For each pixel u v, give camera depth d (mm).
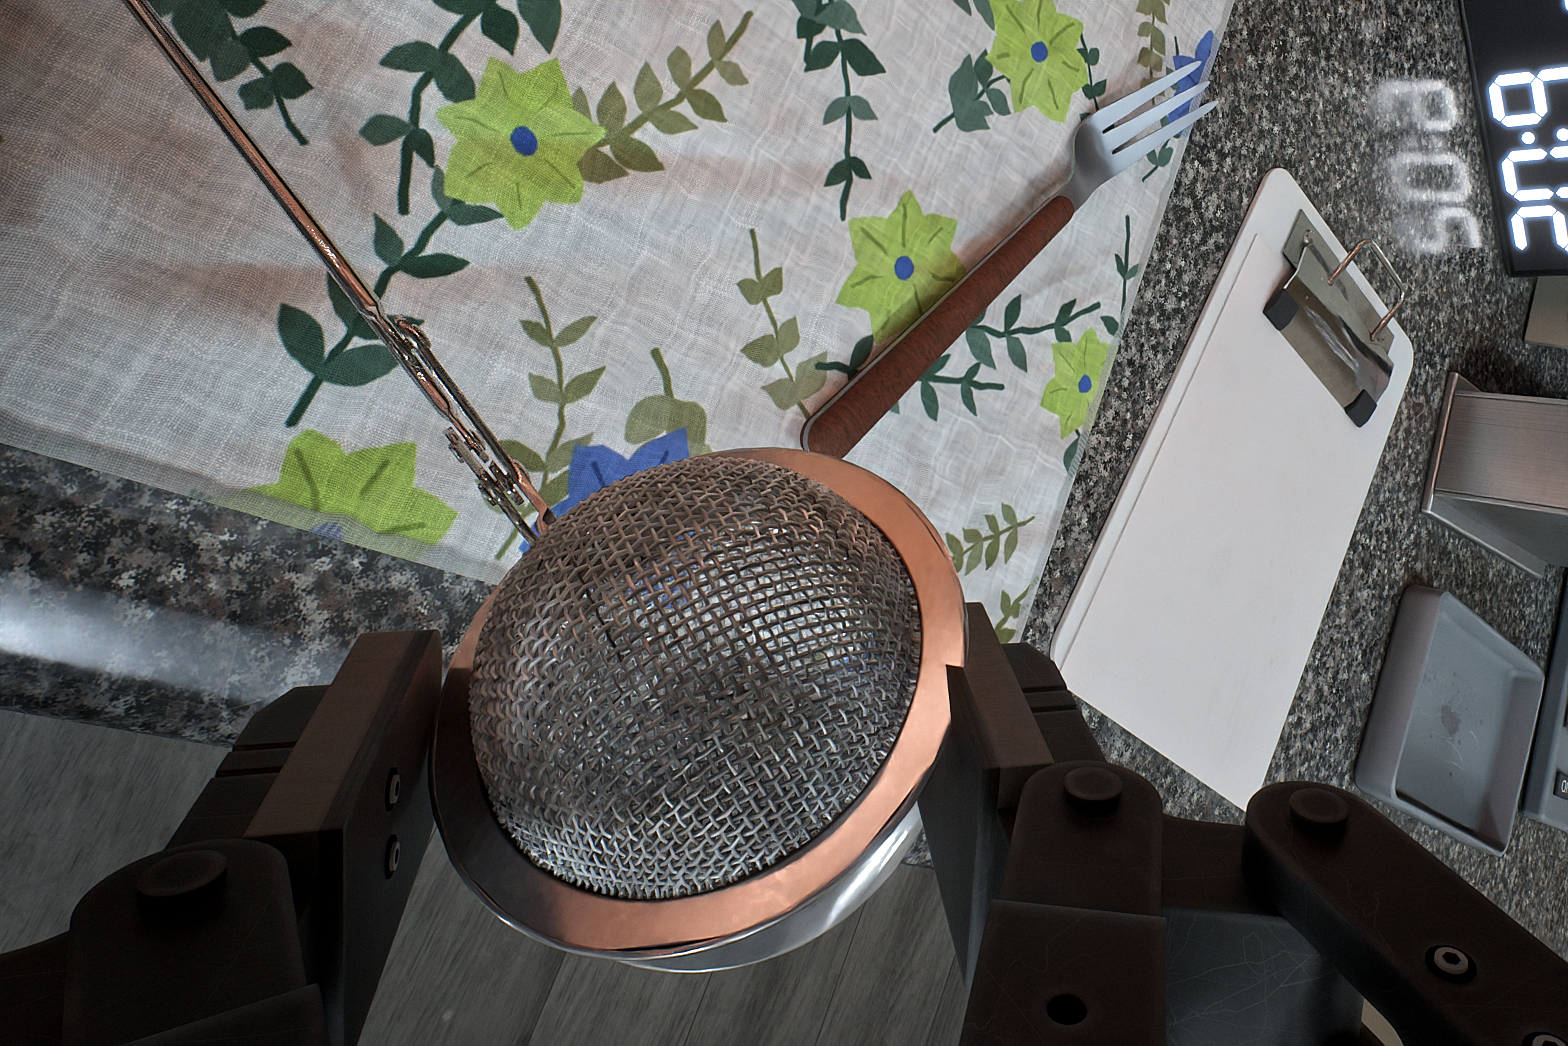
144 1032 76
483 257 299
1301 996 103
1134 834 103
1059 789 108
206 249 259
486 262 300
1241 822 527
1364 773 585
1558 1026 86
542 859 119
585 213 318
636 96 327
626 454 326
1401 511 623
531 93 307
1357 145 590
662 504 123
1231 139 518
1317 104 565
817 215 369
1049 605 442
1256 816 107
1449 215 658
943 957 1599
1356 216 590
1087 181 441
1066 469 447
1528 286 729
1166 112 461
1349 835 106
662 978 1317
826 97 371
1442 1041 87
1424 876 101
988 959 81
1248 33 526
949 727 126
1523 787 729
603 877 115
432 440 291
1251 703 524
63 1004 83
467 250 297
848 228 377
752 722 113
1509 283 711
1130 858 100
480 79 298
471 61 297
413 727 120
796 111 363
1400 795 618
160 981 79
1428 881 100
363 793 103
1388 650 611
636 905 116
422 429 290
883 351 377
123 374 249
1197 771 497
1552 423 611
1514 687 703
